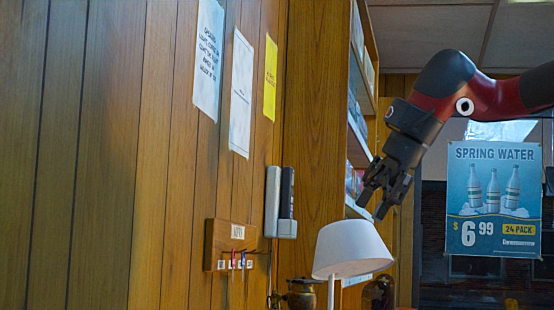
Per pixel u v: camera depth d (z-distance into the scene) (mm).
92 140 926
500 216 4900
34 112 789
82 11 892
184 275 1293
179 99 1247
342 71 2130
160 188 1167
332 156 2107
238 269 1588
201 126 1371
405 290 4881
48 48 815
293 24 2170
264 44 1878
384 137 4175
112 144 985
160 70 1155
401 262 4905
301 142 2126
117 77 997
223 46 1505
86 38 904
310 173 2112
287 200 1927
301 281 1532
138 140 1074
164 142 1180
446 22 3938
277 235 1909
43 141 808
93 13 921
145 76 1095
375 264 1925
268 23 1919
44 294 818
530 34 4074
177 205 1248
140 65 1075
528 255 4843
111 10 973
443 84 1463
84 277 913
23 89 766
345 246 1845
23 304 775
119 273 1017
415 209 4973
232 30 1571
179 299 1269
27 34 771
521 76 1512
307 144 2123
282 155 2143
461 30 4062
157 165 1152
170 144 1208
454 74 1462
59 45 839
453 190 4970
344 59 2133
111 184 985
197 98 1333
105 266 972
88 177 918
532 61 4608
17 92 755
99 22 939
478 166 4960
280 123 2104
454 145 5002
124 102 1021
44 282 817
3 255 737
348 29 2141
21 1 759
